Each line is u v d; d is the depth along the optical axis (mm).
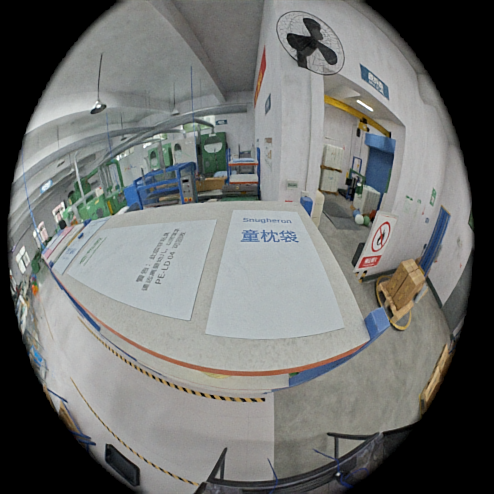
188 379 459
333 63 423
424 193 823
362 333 128
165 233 346
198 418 863
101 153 5223
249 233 327
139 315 171
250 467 395
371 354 1047
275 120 1207
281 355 137
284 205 448
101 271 231
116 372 972
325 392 953
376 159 3609
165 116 4889
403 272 1152
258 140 3284
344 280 207
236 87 4006
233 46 1504
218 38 1192
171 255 279
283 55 627
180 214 432
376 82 435
